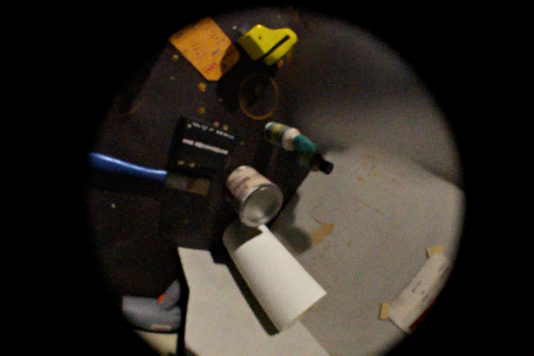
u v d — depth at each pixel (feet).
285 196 1.329
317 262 1.077
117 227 0.634
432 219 0.708
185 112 0.610
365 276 0.859
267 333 0.750
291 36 0.577
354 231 0.993
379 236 0.886
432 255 0.649
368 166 1.058
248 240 0.986
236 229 1.067
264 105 0.813
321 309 0.941
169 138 0.625
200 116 0.659
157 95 0.500
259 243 0.962
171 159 0.678
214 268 1.000
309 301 0.680
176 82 0.517
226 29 0.487
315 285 0.787
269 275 0.807
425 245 0.696
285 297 0.711
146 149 0.583
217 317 0.675
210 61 0.542
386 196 0.928
